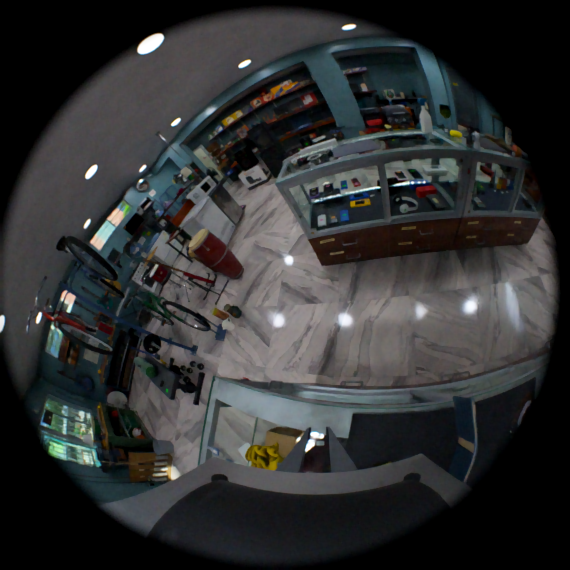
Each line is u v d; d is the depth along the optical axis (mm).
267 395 331
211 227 2467
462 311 728
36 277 633
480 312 617
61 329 533
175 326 2486
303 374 1190
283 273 1822
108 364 2183
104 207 2337
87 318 2198
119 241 3052
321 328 1312
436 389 398
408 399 469
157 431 1539
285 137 3562
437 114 1040
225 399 372
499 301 508
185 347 1832
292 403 297
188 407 1530
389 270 1225
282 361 1332
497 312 501
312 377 1144
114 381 2226
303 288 1595
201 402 1487
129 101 488
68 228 1169
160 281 2416
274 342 1462
